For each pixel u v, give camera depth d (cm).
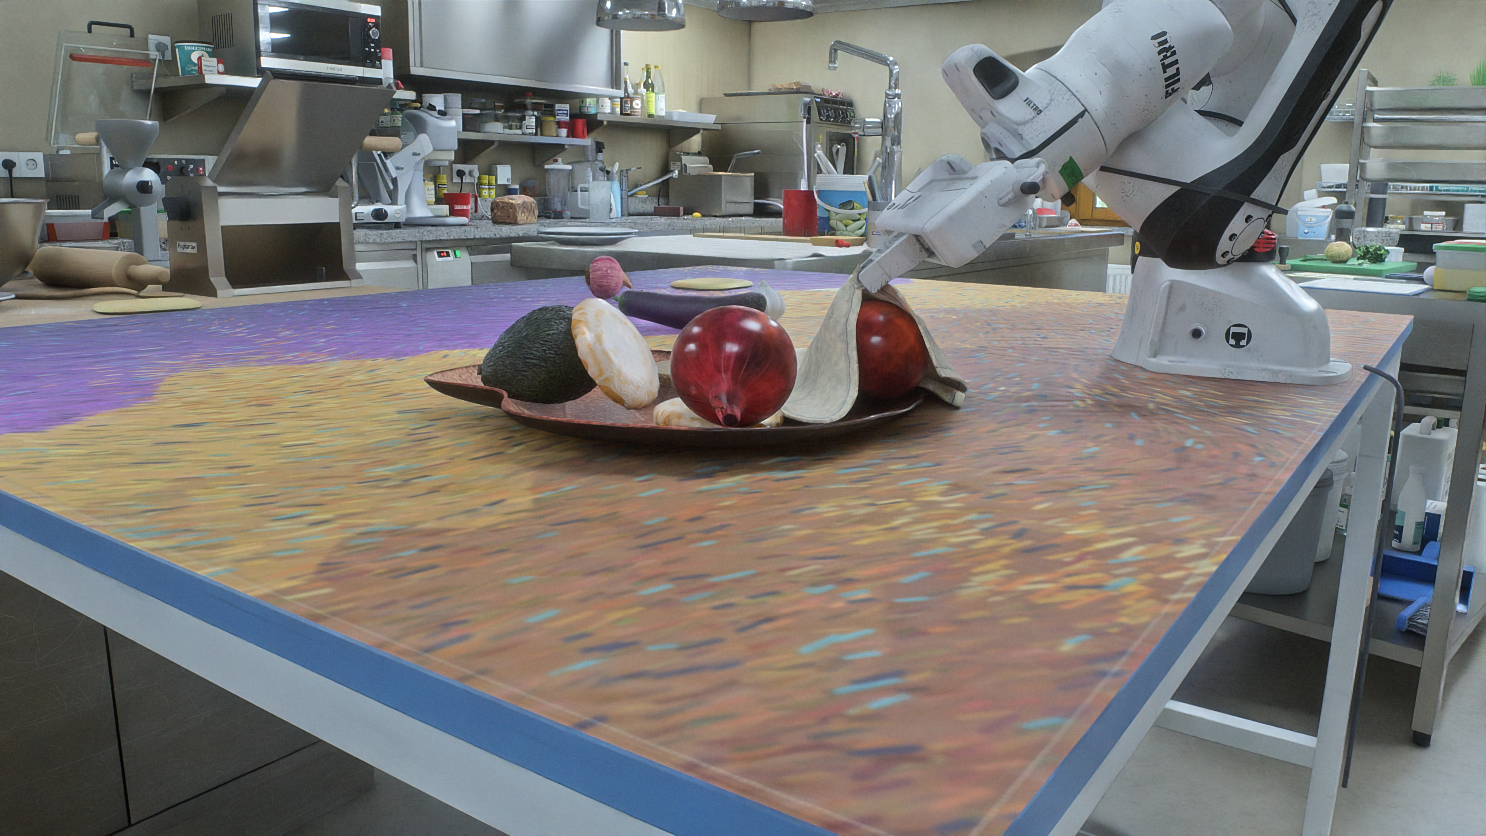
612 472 63.9
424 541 51.0
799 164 624.5
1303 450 72.0
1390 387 156.6
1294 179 536.6
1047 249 422.3
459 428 74.6
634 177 619.4
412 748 40.7
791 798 30.0
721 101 648.0
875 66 648.3
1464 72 482.3
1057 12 582.5
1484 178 320.6
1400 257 302.8
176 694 154.0
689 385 65.8
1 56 349.2
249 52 379.8
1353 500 161.8
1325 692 168.2
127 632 53.6
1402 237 335.3
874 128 354.0
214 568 46.9
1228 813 190.5
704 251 294.9
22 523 56.9
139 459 64.8
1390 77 499.4
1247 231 78.9
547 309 78.1
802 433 64.9
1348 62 74.9
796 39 675.7
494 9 469.2
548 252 311.7
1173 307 103.1
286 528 52.5
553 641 40.2
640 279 193.1
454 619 42.0
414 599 43.9
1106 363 107.4
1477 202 487.6
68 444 68.2
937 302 162.3
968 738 33.5
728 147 650.4
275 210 174.6
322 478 61.5
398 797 192.1
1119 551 51.2
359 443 69.8
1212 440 74.5
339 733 43.5
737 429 63.2
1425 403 465.1
